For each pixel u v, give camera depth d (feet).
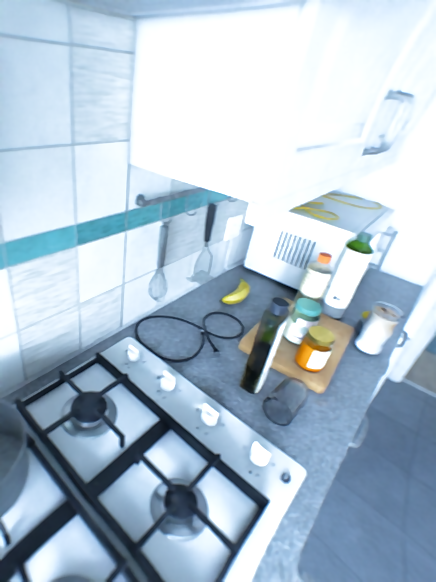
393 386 6.783
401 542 4.523
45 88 1.686
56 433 2.147
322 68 1.601
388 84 2.427
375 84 2.228
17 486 1.610
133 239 2.688
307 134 1.797
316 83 1.629
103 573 1.551
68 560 1.581
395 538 4.539
